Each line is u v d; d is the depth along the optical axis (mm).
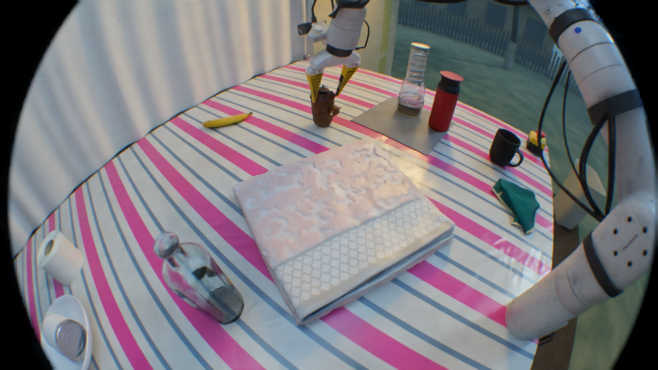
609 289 147
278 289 392
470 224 497
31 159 349
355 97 885
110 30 419
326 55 501
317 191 489
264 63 1058
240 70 964
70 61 355
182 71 748
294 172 519
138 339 306
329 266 386
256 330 351
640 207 109
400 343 340
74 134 485
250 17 854
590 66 140
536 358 894
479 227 491
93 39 389
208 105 869
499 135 590
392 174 538
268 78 1036
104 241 435
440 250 455
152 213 501
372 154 575
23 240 364
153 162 632
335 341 345
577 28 135
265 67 1076
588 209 215
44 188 428
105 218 482
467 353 318
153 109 734
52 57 284
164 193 545
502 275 410
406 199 484
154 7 506
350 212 457
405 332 352
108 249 422
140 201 525
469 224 497
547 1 173
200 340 328
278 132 714
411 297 393
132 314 335
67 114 431
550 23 182
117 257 412
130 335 307
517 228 488
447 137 725
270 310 375
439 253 450
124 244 436
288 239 418
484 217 510
